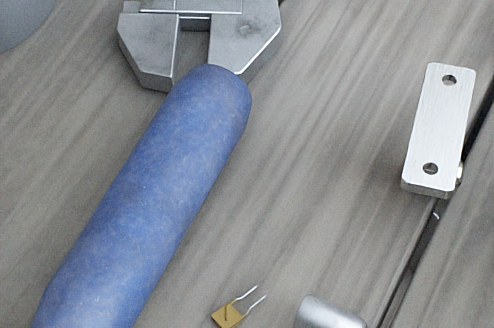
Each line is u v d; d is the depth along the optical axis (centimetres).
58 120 40.5
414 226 37.4
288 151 39.4
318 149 39.4
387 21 43.2
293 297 35.8
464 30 42.8
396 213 37.7
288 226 37.5
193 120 35.9
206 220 37.7
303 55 42.2
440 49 42.2
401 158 39.1
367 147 39.4
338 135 39.8
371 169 38.9
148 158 35.1
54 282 33.1
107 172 39.0
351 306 35.6
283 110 40.6
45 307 32.7
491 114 40.2
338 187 38.4
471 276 36.2
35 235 37.5
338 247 36.9
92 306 32.3
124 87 41.4
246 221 37.6
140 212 34.0
